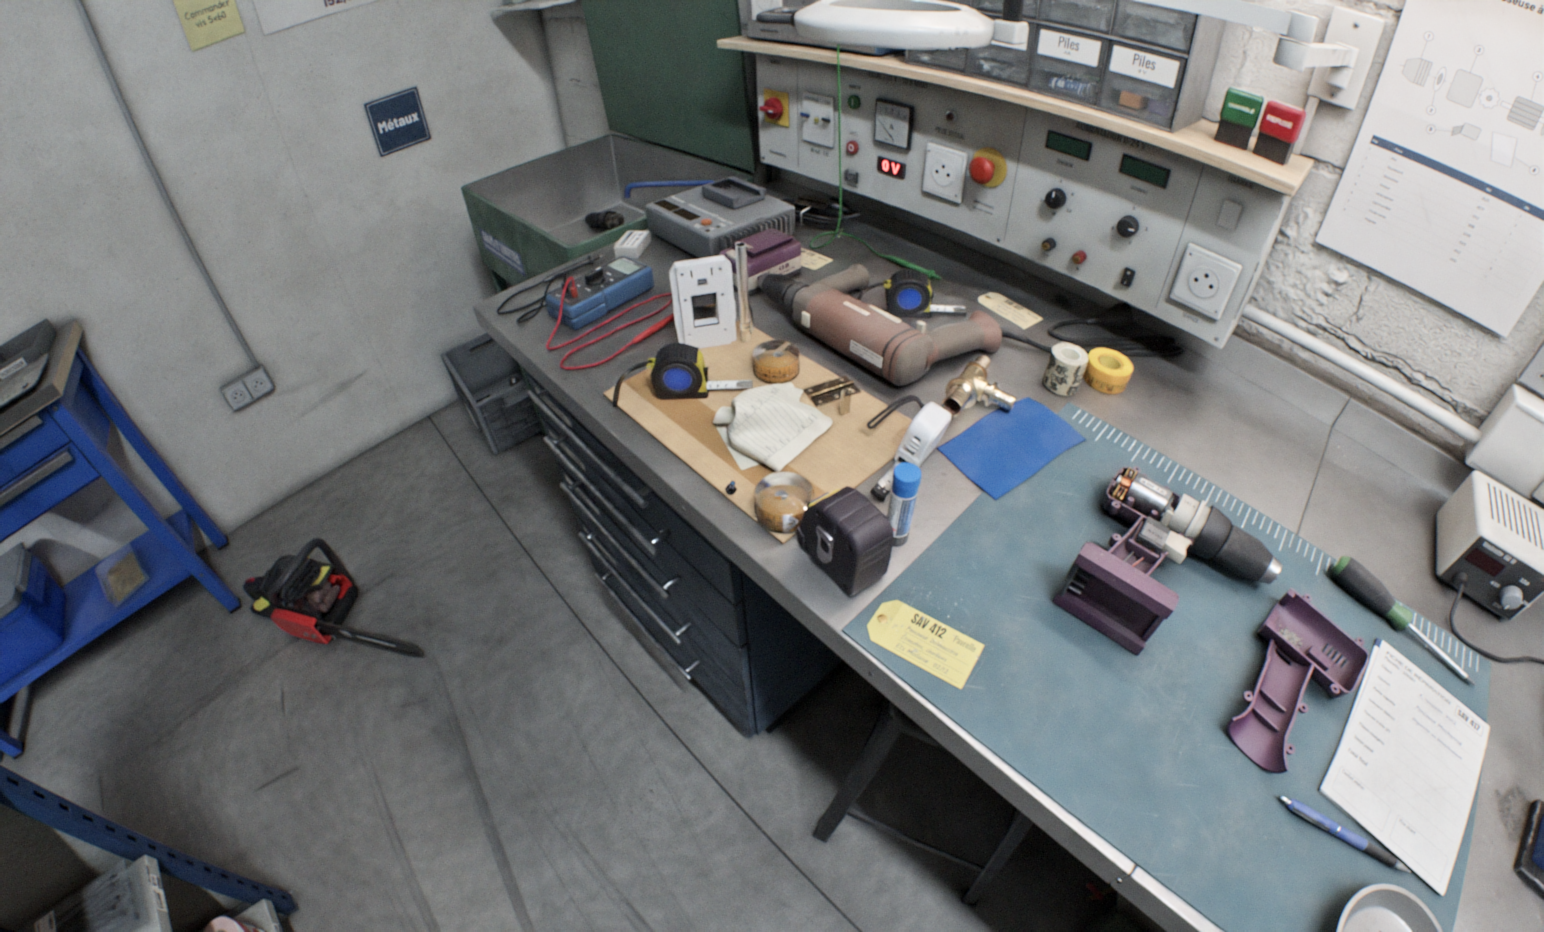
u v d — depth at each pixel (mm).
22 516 1060
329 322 1799
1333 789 389
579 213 1750
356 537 1821
